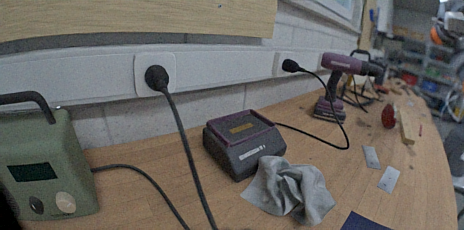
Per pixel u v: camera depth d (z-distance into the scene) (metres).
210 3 0.338
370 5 1.318
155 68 0.250
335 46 0.972
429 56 2.897
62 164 0.081
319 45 0.813
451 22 0.251
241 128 0.361
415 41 3.395
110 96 0.230
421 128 0.515
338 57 0.524
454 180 0.330
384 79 1.244
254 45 0.490
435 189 0.211
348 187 0.277
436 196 0.190
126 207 0.154
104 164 0.209
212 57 0.371
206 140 0.331
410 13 3.416
